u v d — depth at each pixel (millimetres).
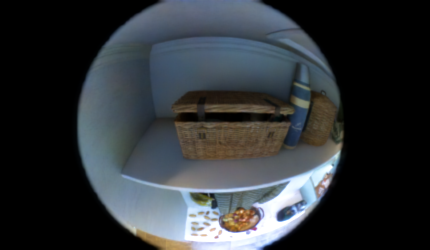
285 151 447
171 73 604
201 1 104
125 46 262
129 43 276
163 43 476
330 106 299
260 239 998
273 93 649
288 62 534
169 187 331
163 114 730
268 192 1128
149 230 357
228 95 489
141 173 357
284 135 377
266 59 548
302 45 235
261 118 468
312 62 431
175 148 490
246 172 377
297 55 462
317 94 382
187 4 113
